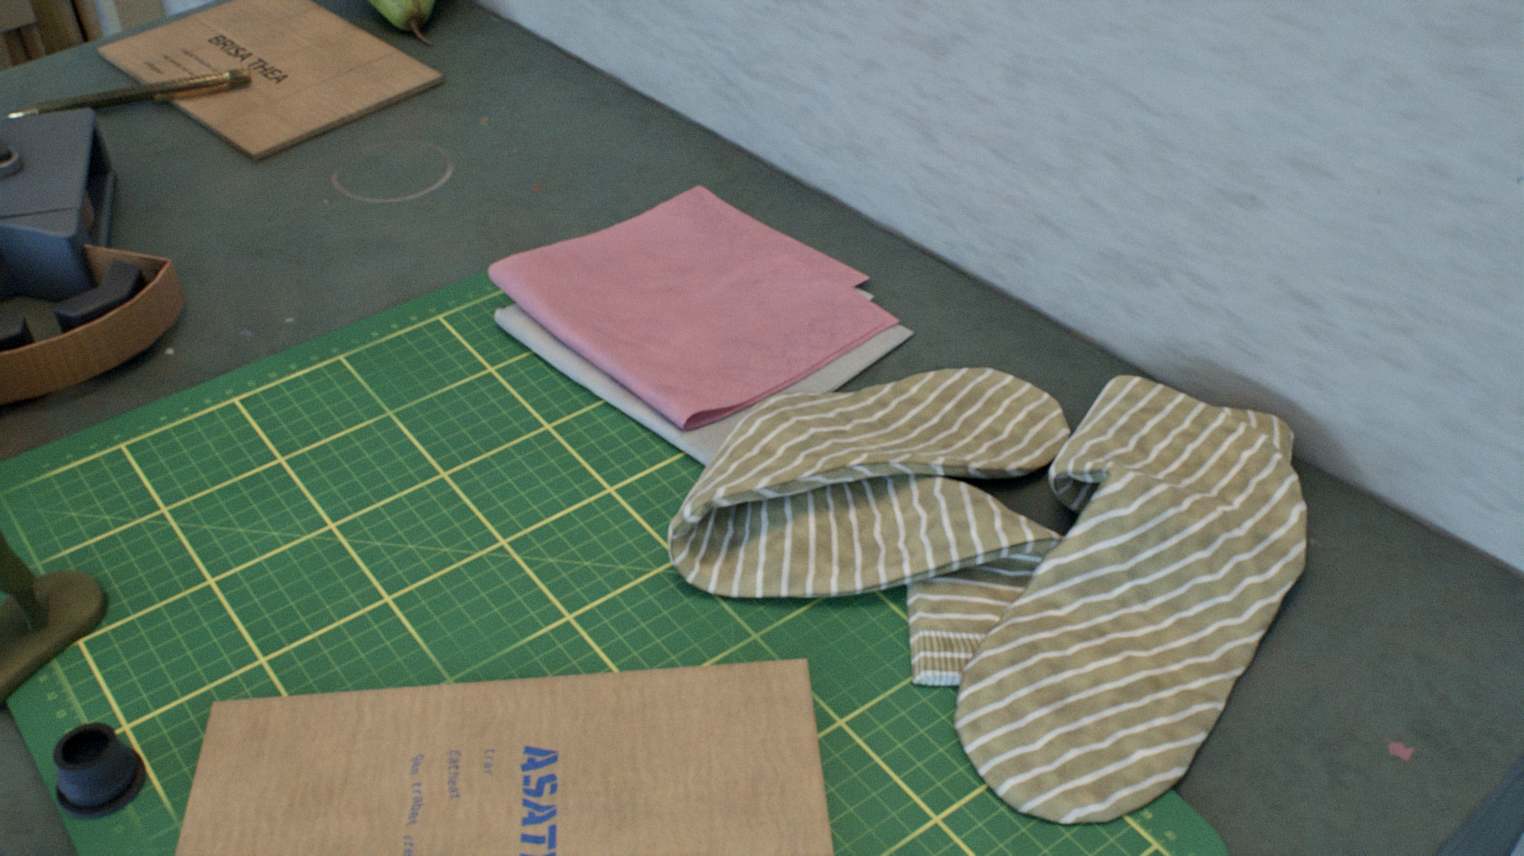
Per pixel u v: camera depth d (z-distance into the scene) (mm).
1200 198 621
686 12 823
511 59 918
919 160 737
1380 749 524
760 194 799
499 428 654
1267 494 588
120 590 584
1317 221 585
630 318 698
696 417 645
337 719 530
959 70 690
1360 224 571
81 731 509
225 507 619
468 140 846
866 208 784
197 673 552
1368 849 494
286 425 657
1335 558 593
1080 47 632
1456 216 541
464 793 506
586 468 633
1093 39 625
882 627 564
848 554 581
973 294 729
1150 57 608
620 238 744
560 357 677
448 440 648
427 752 519
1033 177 686
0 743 534
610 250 736
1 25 1516
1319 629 565
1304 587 581
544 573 588
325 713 532
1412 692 542
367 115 869
